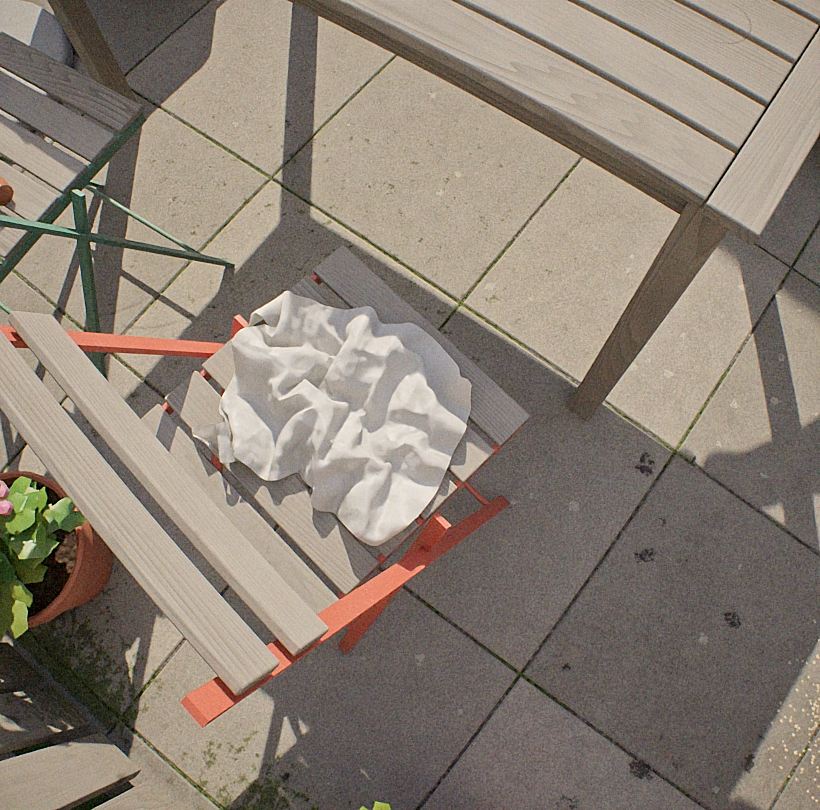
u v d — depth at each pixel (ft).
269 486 2.771
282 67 5.312
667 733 3.894
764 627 4.055
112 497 1.705
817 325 4.621
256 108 5.197
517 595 4.146
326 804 3.813
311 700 3.986
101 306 4.736
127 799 3.303
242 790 3.838
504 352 4.590
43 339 2.039
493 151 5.043
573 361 4.565
